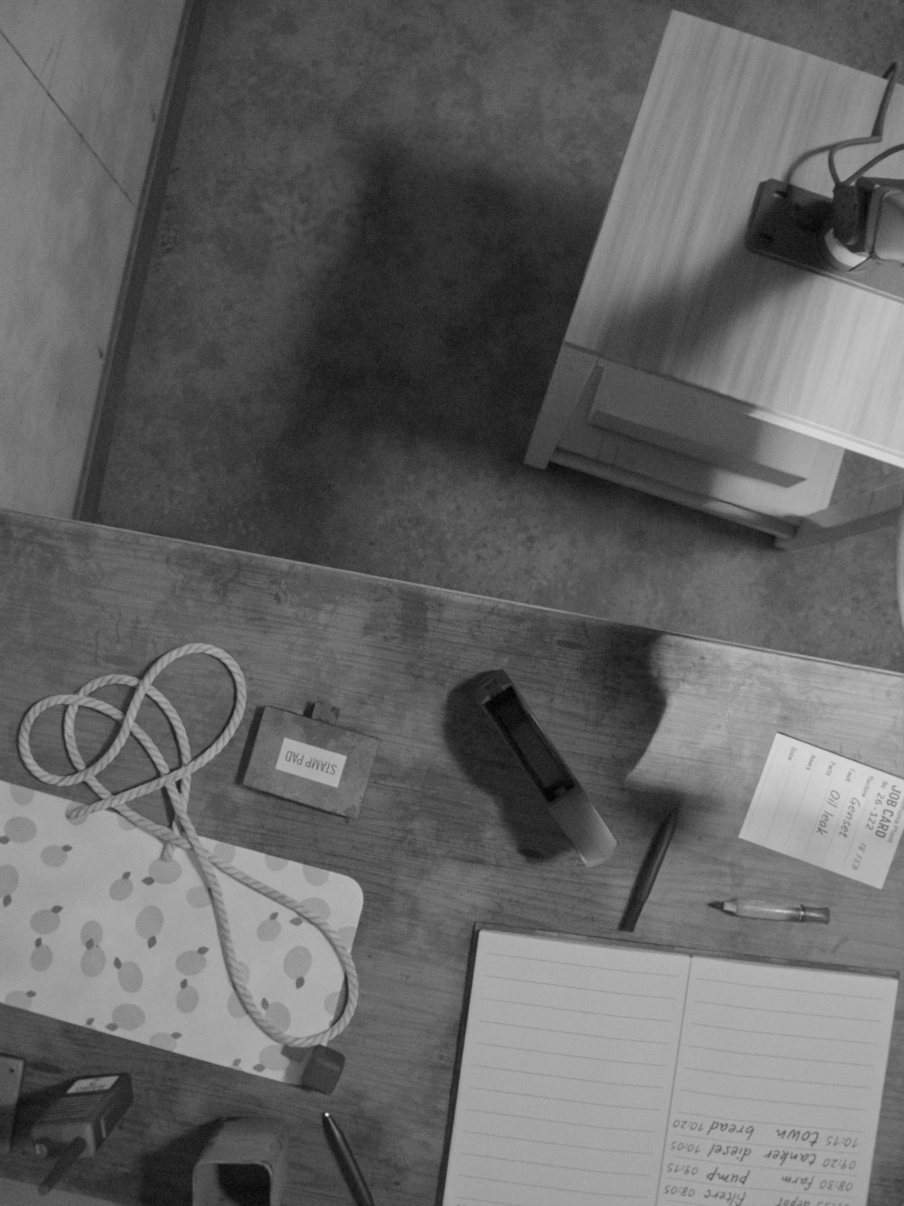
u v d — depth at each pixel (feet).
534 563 5.866
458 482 5.884
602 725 3.367
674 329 3.405
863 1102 3.274
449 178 5.955
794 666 3.374
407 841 3.352
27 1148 3.312
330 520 5.876
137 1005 3.326
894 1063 3.321
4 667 3.375
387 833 3.353
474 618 3.381
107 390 5.666
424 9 5.997
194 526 5.875
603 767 3.361
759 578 5.862
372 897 3.345
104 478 5.874
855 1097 3.274
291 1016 3.325
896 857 3.349
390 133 5.966
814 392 3.397
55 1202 3.329
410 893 3.345
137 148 5.500
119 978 3.329
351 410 5.901
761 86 3.439
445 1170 3.296
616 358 3.404
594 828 3.088
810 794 3.353
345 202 5.950
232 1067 3.318
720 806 3.356
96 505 5.829
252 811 3.356
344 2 5.999
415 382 5.907
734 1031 3.276
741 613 5.854
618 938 3.339
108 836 3.348
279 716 3.313
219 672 3.374
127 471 5.888
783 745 3.360
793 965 3.322
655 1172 3.270
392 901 3.344
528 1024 3.282
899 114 3.435
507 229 5.943
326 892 3.341
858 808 3.351
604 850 3.084
